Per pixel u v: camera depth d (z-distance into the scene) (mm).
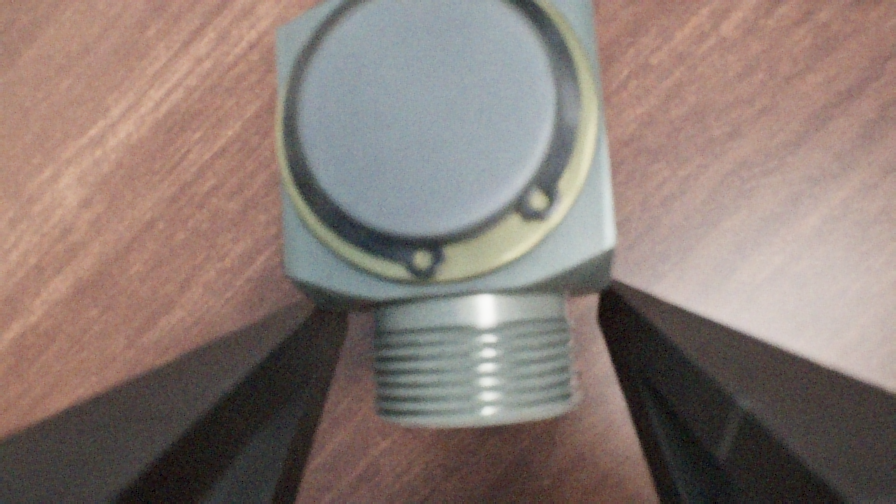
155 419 61
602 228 73
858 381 61
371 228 71
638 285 154
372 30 74
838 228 147
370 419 162
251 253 174
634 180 157
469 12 72
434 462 158
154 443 56
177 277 177
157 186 182
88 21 192
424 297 80
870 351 143
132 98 187
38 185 189
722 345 72
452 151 70
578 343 155
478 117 70
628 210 156
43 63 194
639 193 156
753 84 154
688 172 154
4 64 196
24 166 191
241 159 178
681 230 153
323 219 75
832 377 62
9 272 187
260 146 177
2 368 184
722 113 155
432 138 71
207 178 179
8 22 198
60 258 185
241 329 85
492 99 70
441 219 69
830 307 145
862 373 142
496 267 72
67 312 182
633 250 155
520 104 69
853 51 151
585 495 150
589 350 154
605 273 79
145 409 63
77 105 190
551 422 154
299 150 77
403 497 158
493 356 80
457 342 81
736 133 153
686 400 72
